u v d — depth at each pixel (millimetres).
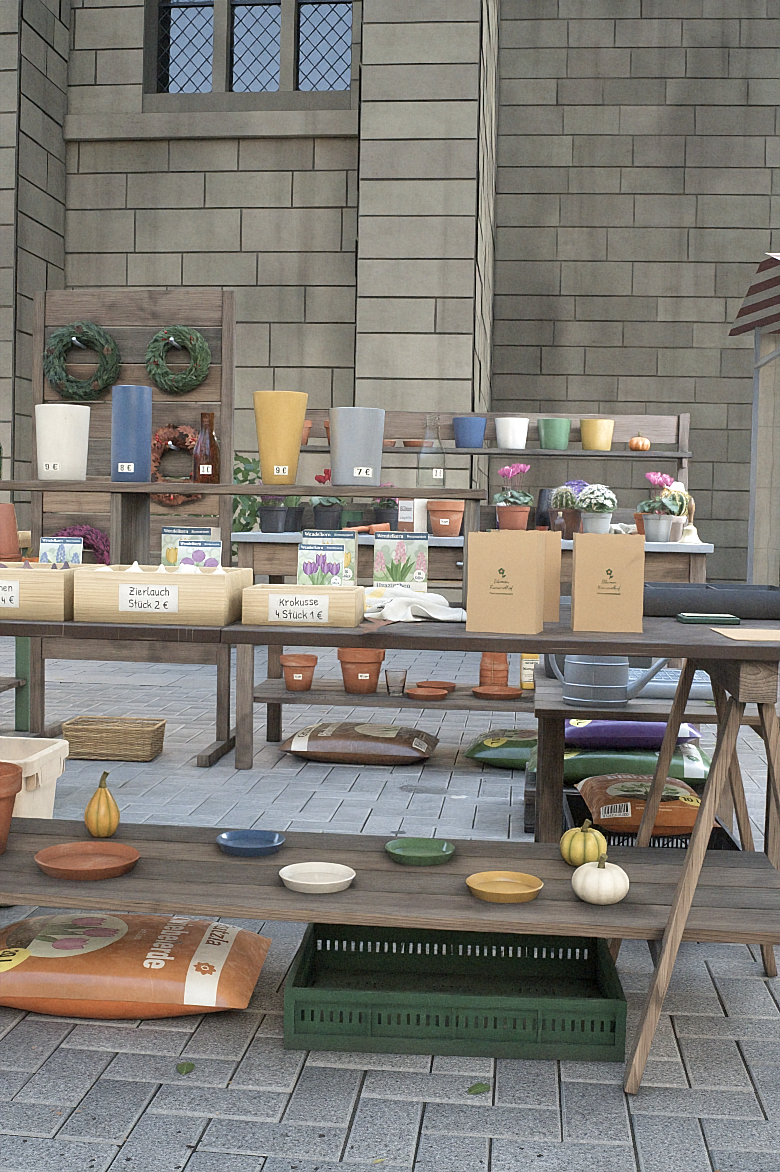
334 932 2690
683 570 4592
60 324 5095
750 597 2519
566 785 3997
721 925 2190
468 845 2694
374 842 2703
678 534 4786
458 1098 2127
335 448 2696
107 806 2676
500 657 5158
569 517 4745
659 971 2126
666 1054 2317
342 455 2685
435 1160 1917
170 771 4724
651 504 4654
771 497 10297
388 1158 1920
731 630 2242
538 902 2306
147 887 2344
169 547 2751
